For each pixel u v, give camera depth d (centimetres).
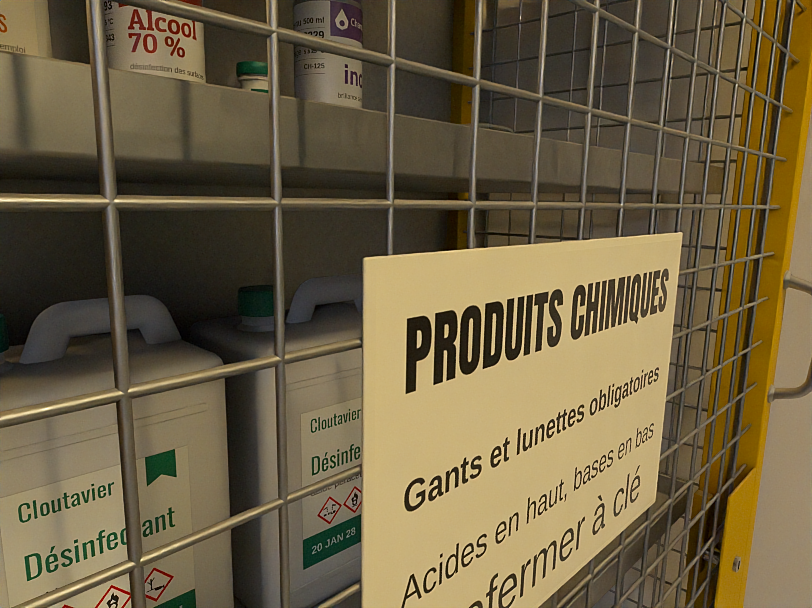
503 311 27.2
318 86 55.5
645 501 44.7
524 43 92.1
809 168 68.9
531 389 30.1
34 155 18.0
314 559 52.4
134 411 39.6
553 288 30.3
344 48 18.9
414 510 24.5
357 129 26.7
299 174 29.0
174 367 41.4
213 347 51.4
